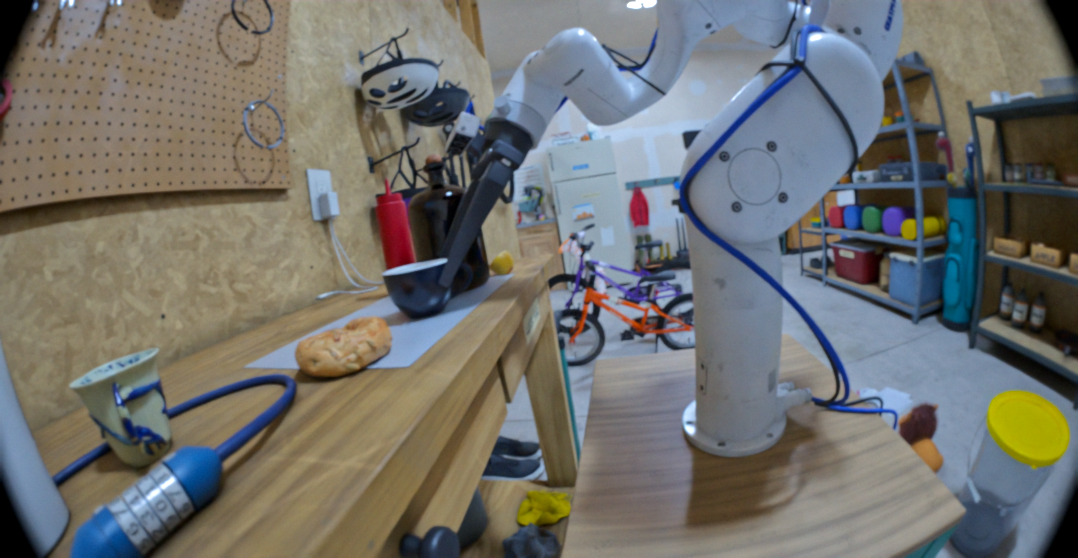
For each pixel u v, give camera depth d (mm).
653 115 4331
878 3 144
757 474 254
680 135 4330
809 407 317
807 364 406
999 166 676
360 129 947
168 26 250
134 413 93
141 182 276
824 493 197
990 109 508
